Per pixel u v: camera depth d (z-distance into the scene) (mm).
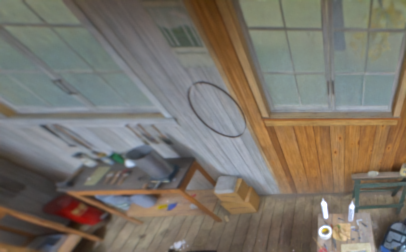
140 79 1441
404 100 1683
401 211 2742
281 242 2436
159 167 1776
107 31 1204
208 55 1335
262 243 2423
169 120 1715
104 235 2434
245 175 2463
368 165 2402
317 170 2441
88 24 1162
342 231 1496
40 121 1669
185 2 1107
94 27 1175
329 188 2799
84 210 2366
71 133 1821
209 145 2018
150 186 1766
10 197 2054
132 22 1173
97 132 1824
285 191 2815
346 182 2690
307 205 2761
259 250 2371
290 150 2129
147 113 1743
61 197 2261
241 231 2509
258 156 2186
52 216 2377
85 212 2378
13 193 2098
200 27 1204
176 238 2434
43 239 2124
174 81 1469
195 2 1111
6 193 2031
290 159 2250
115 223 2531
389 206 2536
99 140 1903
